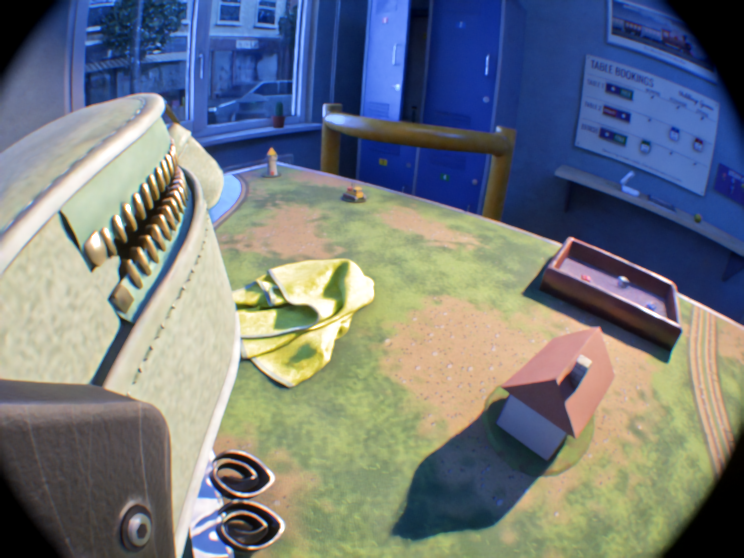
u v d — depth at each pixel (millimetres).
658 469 227
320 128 2164
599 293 452
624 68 1331
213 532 177
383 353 384
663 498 196
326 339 361
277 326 389
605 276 563
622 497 211
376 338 405
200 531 175
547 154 1856
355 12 2059
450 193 1871
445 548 197
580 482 235
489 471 256
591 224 1832
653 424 278
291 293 425
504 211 2164
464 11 1403
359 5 2054
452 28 1483
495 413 308
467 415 312
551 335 422
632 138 1472
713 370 340
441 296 490
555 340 321
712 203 1263
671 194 1437
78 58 957
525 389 255
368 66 1848
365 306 458
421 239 653
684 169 1317
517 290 517
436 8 1476
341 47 2116
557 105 1699
